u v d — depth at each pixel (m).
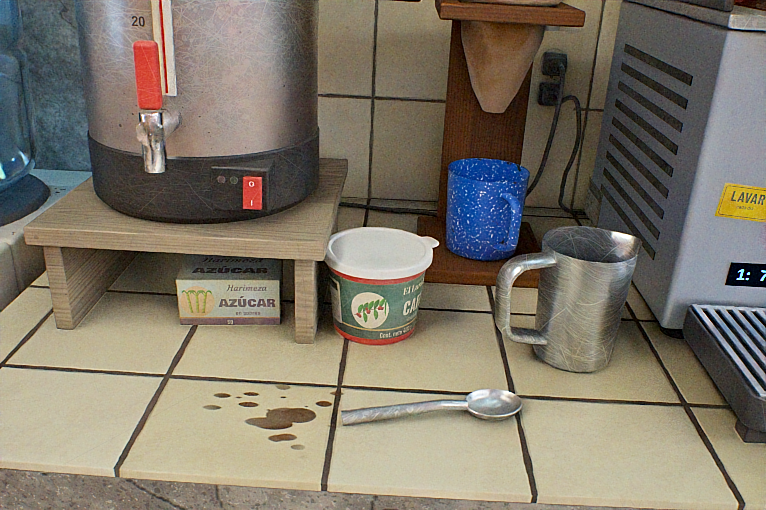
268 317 0.696
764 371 0.613
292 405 0.582
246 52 0.590
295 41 0.623
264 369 0.628
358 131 1.008
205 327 0.690
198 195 0.623
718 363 0.590
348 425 0.561
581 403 0.602
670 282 0.667
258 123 0.620
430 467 0.520
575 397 0.609
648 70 0.755
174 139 0.603
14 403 0.565
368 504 0.507
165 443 0.531
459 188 0.793
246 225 0.644
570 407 0.596
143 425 0.549
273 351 0.656
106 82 0.601
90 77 0.617
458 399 0.600
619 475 0.520
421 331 0.702
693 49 0.638
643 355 0.677
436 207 1.030
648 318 0.746
